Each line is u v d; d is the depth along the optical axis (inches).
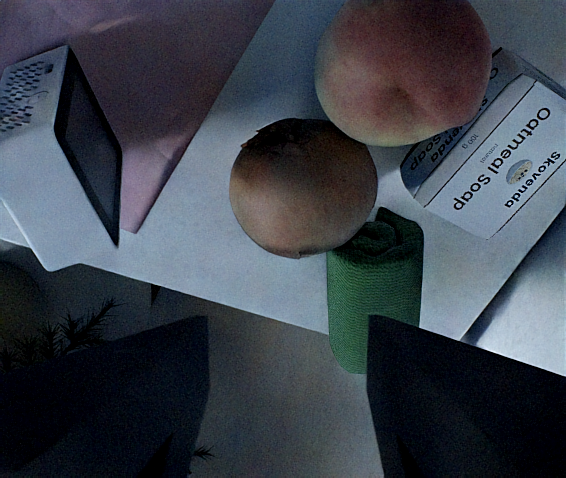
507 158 17.59
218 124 17.78
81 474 2.46
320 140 16.11
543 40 17.51
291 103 17.70
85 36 16.23
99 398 2.68
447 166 17.52
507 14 17.06
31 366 3.06
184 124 17.66
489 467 2.27
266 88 17.42
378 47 14.32
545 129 17.26
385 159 18.82
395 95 14.73
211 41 16.63
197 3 16.13
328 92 15.28
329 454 28.78
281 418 33.08
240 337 39.76
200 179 18.54
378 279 18.10
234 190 16.56
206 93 17.30
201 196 18.80
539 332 21.02
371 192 16.50
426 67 14.33
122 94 17.07
